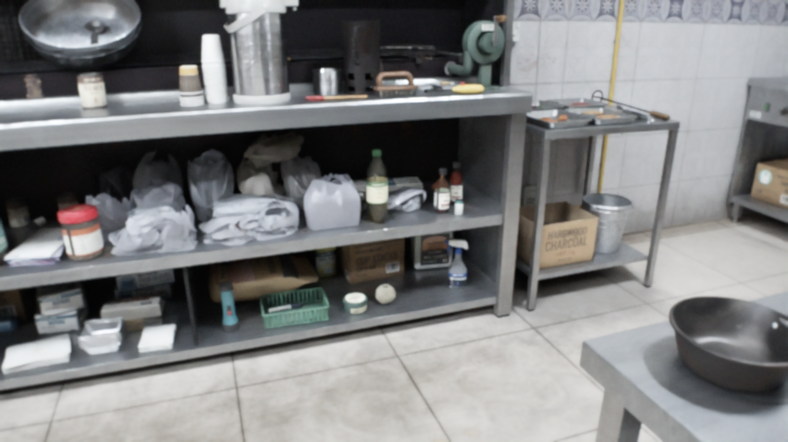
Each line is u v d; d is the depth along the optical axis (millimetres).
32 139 1560
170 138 2244
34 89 1786
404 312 2247
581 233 2488
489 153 2403
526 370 2044
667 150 2424
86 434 1712
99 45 1738
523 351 2160
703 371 597
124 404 1853
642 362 643
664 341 683
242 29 1705
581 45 2768
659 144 3150
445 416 1811
